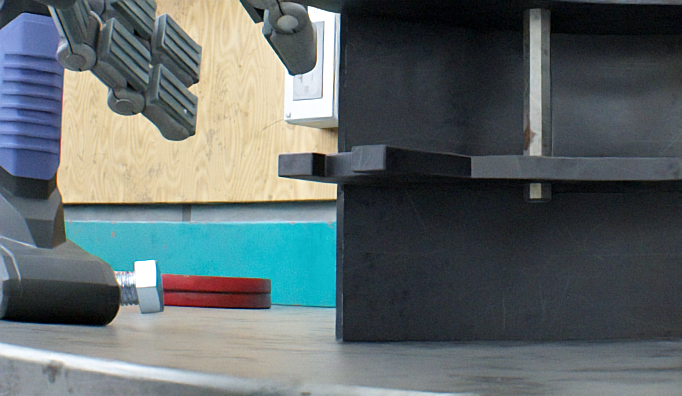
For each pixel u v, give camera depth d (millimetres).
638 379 252
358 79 456
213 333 454
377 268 445
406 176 412
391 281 447
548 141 439
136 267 666
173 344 358
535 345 418
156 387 261
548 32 447
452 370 286
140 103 471
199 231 1252
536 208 474
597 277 472
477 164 420
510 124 478
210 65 1296
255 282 949
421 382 247
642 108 486
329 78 1136
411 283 451
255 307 948
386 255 448
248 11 459
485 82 478
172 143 1307
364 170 396
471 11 453
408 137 462
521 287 466
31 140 483
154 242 1286
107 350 305
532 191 434
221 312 793
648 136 484
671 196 479
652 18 463
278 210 1239
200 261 1245
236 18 1287
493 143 475
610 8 447
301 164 418
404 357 339
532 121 439
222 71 1284
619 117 485
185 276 909
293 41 472
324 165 420
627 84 488
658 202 479
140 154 1333
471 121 473
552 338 464
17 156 478
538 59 443
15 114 481
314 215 1213
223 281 923
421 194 460
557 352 370
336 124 1162
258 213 1253
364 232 445
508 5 443
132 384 265
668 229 476
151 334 415
